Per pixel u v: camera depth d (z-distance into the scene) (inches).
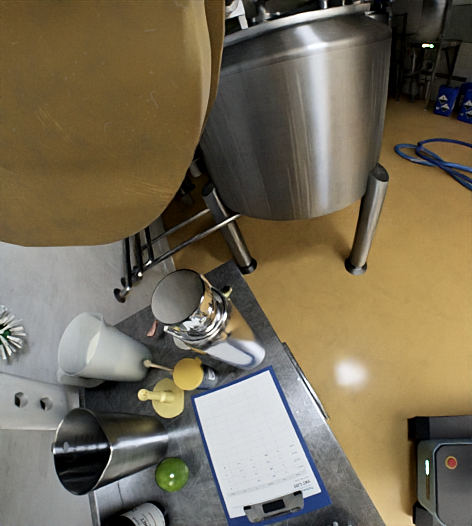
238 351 9.94
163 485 8.82
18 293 14.91
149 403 14.35
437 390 29.78
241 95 19.44
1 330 9.44
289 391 12.22
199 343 7.65
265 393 12.49
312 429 10.45
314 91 17.84
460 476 16.43
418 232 49.88
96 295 26.83
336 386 38.07
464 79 66.88
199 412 12.91
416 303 40.74
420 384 31.80
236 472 10.02
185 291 7.21
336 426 33.61
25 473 7.91
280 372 13.11
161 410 13.66
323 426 10.35
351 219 60.23
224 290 17.69
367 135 23.30
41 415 9.84
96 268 29.98
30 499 7.17
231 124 23.10
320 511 7.58
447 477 17.08
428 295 40.46
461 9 48.94
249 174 29.10
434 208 51.81
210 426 12.16
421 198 55.42
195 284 7.24
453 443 19.39
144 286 44.03
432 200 53.53
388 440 28.63
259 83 17.86
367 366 37.99
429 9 51.47
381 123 23.99
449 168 55.76
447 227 47.06
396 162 67.94
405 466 24.89
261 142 23.93
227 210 44.29
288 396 12.06
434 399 29.17
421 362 33.94
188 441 12.00
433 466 18.92
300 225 65.30
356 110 19.91
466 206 47.79
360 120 21.10
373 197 31.49
